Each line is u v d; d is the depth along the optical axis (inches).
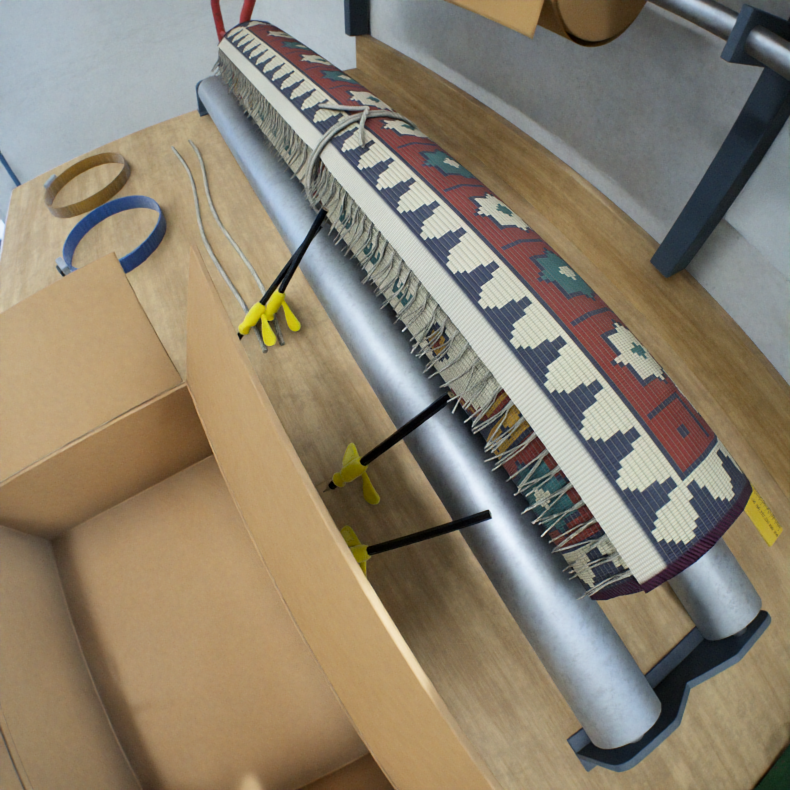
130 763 10.28
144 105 58.26
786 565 14.15
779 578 13.90
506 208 12.48
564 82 18.33
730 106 11.94
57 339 9.77
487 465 13.12
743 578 11.26
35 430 10.25
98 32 44.42
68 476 11.83
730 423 17.54
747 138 10.79
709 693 11.91
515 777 10.95
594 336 9.82
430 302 12.20
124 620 12.78
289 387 17.84
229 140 23.15
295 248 18.35
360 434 16.92
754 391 15.81
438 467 13.50
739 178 12.07
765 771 9.90
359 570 5.64
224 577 13.84
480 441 13.63
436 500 15.73
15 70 40.97
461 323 11.09
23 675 8.67
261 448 7.39
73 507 13.24
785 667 12.00
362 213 13.94
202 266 8.25
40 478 11.05
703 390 18.38
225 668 12.33
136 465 13.64
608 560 8.76
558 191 21.78
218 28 36.51
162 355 11.40
